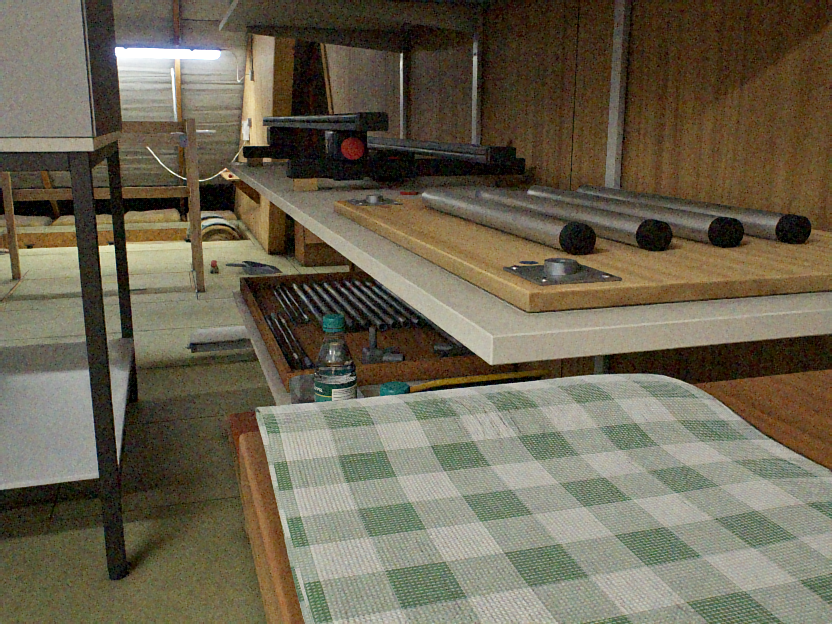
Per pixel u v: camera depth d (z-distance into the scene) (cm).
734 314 49.6
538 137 148.1
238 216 798.1
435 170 141.7
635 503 27.9
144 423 251.5
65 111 141.9
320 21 198.9
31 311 397.7
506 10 158.0
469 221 83.2
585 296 50.0
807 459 32.2
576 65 132.9
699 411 36.0
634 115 117.6
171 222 748.6
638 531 26.0
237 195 793.4
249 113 634.8
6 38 136.7
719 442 33.4
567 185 138.6
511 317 48.6
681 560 24.3
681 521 26.7
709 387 42.0
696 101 103.7
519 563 24.1
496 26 163.2
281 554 25.6
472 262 58.9
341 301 213.3
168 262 537.0
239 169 196.3
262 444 34.3
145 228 716.6
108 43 206.2
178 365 310.9
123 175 754.5
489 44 167.2
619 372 126.2
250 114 628.1
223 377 296.6
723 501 28.1
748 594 22.6
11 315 389.4
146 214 764.0
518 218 70.6
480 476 29.9
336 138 131.6
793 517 26.9
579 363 138.6
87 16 143.0
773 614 21.7
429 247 66.9
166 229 722.2
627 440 33.1
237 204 800.3
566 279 51.6
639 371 120.7
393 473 30.0
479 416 34.2
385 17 163.6
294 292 231.7
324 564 24.0
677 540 25.5
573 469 30.6
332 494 28.4
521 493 28.6
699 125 103.5
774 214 70.2
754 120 93.8
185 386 286.3
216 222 646.5
